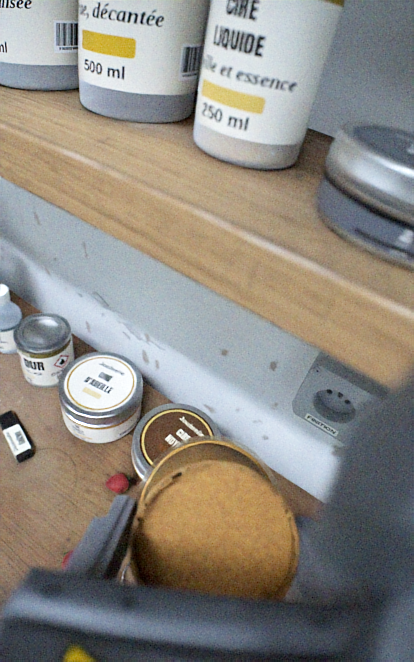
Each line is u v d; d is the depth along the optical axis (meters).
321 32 0.151
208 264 0.140
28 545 0.380
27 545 0.379
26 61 0.223
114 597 0.094
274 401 0.457
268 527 0.169
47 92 0.240
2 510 0.400
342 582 0.129
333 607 0.099
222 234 0.130
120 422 0.463
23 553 0.373
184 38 0.192
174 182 0.163
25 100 0.221
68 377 0.471
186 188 0.160
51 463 0.450
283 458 0.507
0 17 0.206
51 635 0.076
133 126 0.210
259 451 0.529
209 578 0.162
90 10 0.179
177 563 0.163
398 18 0.209
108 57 0.190
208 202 0.154
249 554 0.165
